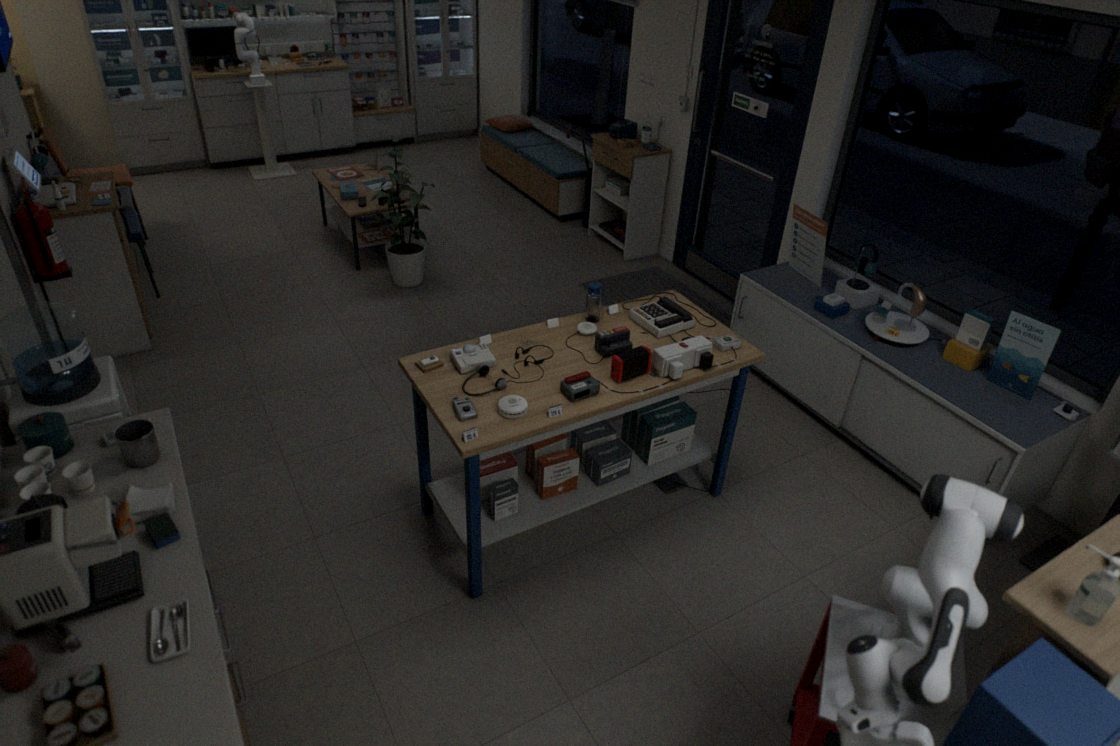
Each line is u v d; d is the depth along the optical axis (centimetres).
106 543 173.1
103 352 425.4
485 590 303.3
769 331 423.6
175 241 565.9
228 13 683.3
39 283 392.3
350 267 543.3
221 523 326.0
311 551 315.5
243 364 431.0
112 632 176.9
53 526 171.4
